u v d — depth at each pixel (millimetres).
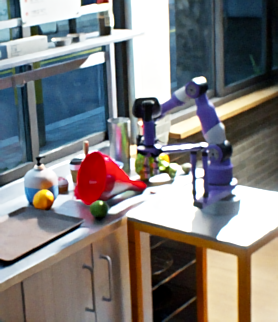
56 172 3077
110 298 2597
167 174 2976
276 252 4268
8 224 2629
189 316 3284
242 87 4617
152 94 3751
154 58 3725
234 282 3944
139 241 2642
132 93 3654
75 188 2849
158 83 3780
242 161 4598
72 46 2790
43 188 2772
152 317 3019
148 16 3642
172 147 2296
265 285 3886
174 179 2991
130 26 3565
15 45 2619
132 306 2706
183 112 4133
